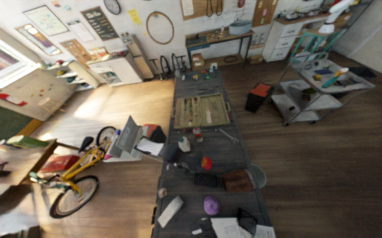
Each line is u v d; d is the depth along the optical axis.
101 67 2.957
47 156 1.451
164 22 2.495
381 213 1.045
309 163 1.387
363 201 1.112
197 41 2.441
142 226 1.302
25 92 2.807
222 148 0.866
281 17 2.378
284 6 2.284
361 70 1.621
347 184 1.208
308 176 1.310
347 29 2.296
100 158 1.723
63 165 1.680
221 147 0.873
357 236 0.990
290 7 2.297
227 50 3.027
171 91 2.873
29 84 2.888
